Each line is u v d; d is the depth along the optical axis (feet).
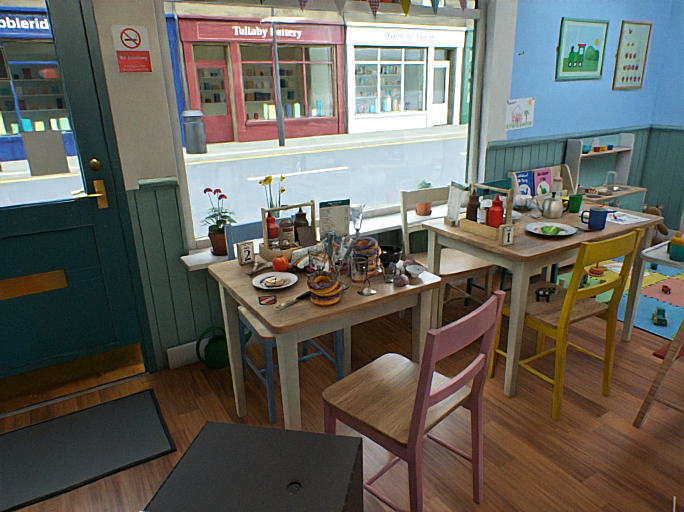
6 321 7.375
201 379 8.526
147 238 8.059
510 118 11.632
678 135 14.190
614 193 13.183
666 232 14.465
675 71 13.935
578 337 9.584
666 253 6.749
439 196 10.130
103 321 8.109
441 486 6.128
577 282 6.522
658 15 13.507
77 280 7.731
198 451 4.131
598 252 6.456
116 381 8.504
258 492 3.696
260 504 3.589
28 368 7.678
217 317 9.104
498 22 10.645
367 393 5.517
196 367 8.899
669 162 14.536
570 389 7.980
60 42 6.751
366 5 9.191
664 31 13.852
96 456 6.761
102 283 7.937
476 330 4.608
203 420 7.468
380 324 10.315
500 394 7.900
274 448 4.142
